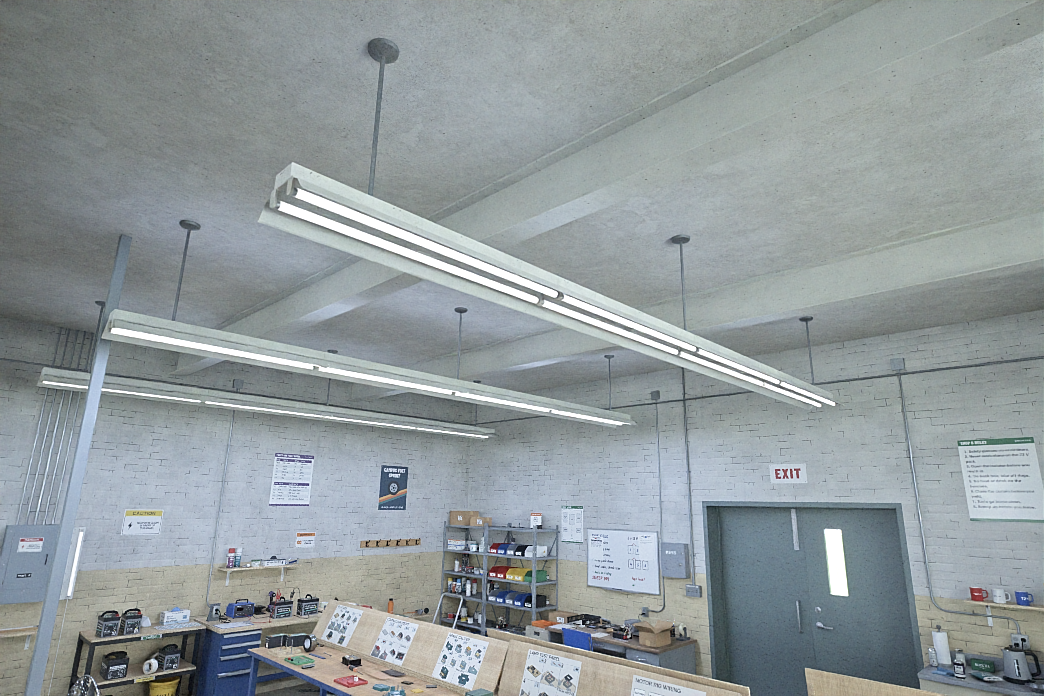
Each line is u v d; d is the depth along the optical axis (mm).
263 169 2980
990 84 2297
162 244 3884
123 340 3363
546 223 2842
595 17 2015
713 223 3461
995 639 4635
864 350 5690
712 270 4148
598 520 7432
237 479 6799
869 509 5607
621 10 1985
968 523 4890
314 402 7564
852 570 5639
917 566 5072
